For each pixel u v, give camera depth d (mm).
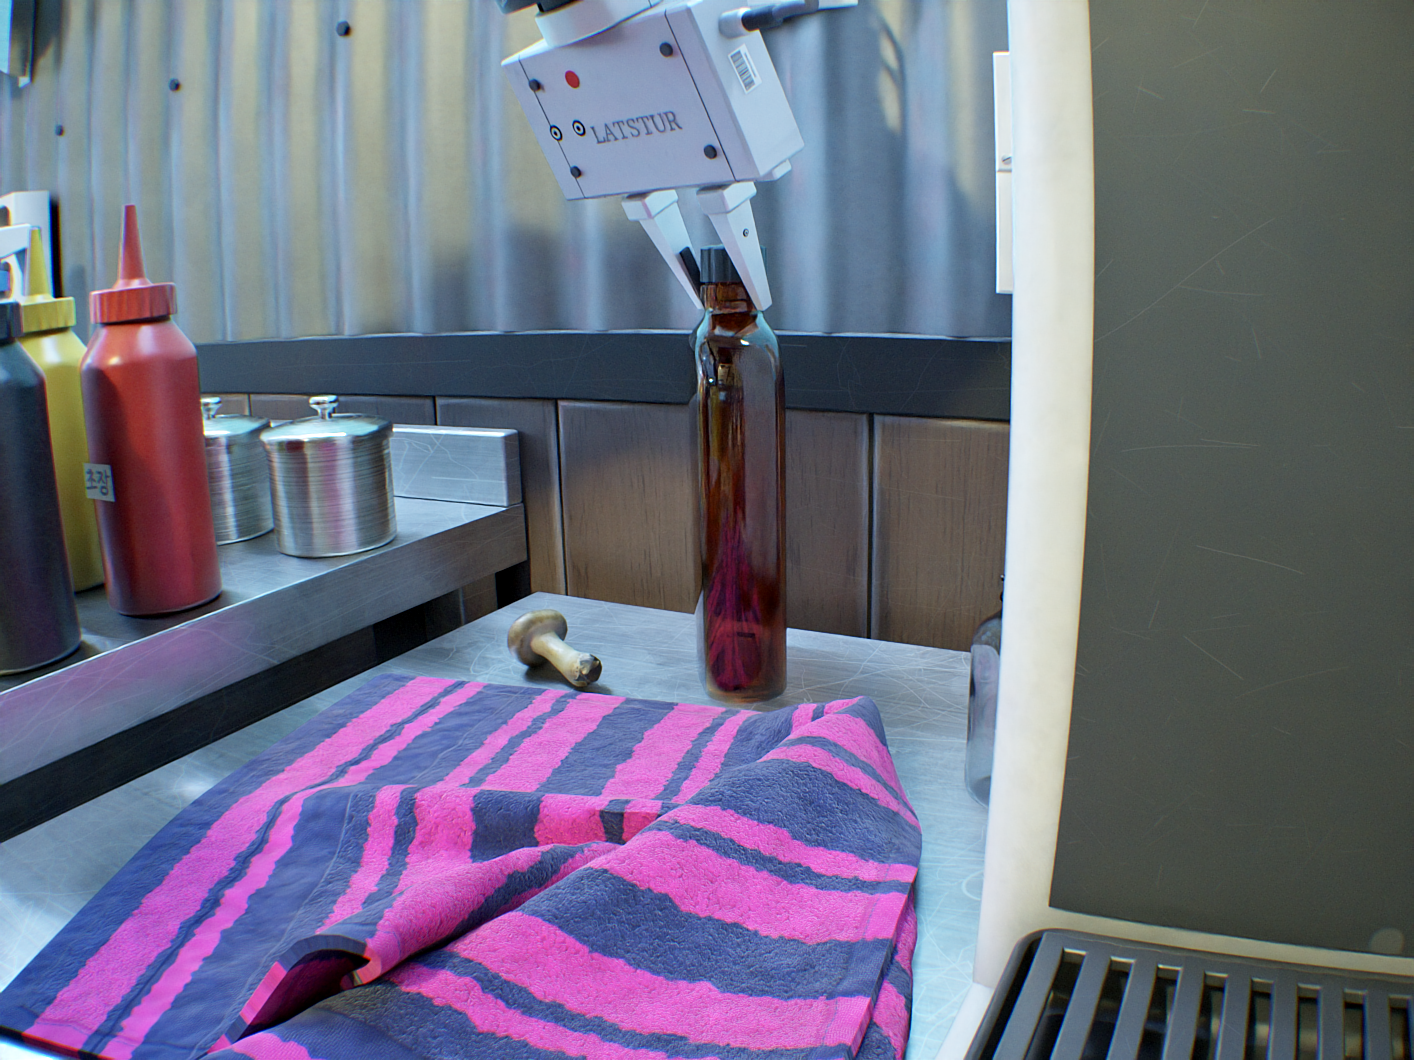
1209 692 210
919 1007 290
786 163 426
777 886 321
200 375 860
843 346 598
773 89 411
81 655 432
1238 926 217
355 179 734
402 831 369
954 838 384
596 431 686
